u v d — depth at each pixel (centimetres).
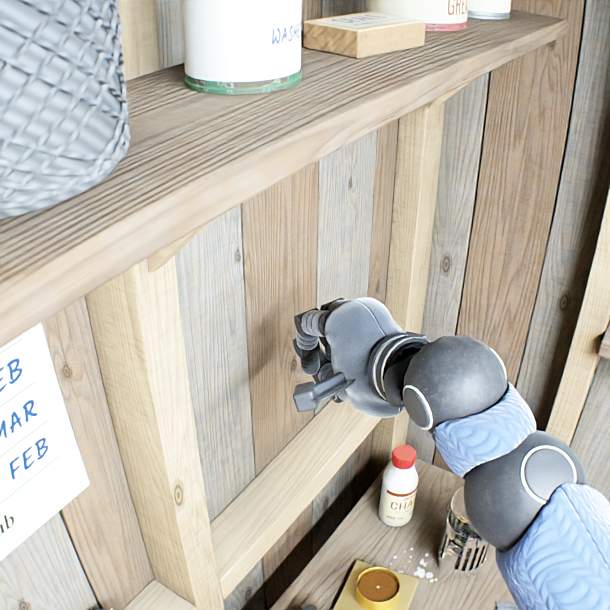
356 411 102.3
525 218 97.9
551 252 98.0
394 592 90.0
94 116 23.6
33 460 52.9
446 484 112.7
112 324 52.8
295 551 113.5
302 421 98.4
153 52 42.2
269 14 35.0
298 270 83.3
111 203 24.5
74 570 61.9
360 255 97.7
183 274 64.1
